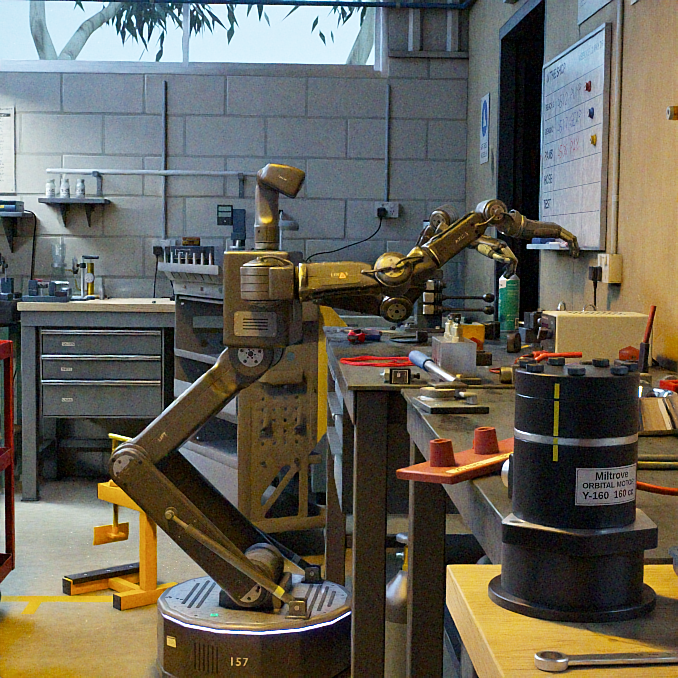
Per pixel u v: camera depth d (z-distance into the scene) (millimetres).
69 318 5572
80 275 6169
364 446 2466
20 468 6107
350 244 6211
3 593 4153
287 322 3076
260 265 2948
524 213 5770
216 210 6171
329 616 3113
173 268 4830
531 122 5739
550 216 4132
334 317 4646
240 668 3033
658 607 955
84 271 6167
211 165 6153
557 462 927
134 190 6147
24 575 4380
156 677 3370
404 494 3583
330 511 4158
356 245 6212
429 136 6187
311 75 6145
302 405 4614
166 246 6113
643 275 3096
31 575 4381
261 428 4543
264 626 3026
